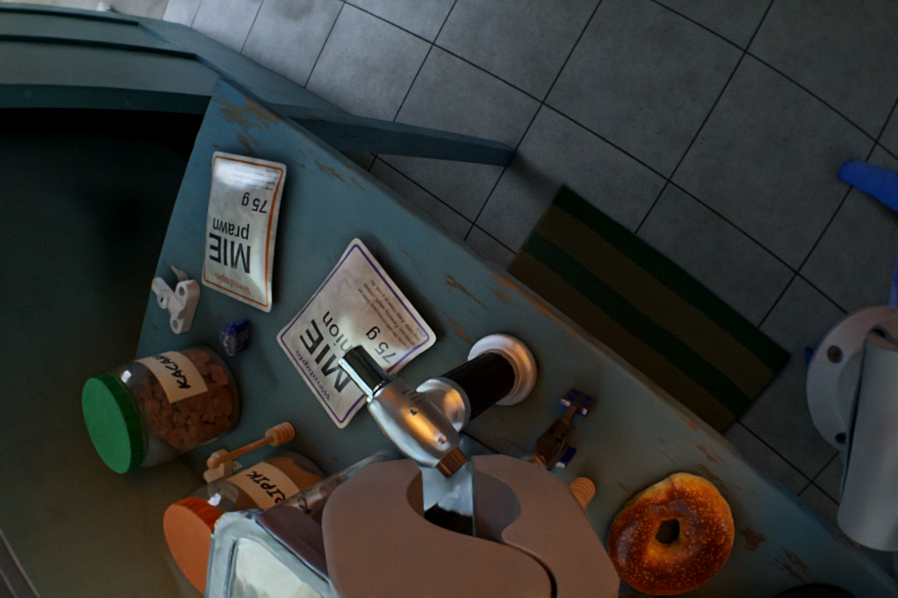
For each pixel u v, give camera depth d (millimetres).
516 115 1161
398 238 491
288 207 550
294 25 1421
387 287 490
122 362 840
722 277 1002
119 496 644
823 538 340
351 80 1355
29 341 760
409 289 493
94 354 819
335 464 572
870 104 794
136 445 514
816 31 821
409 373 506
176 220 648
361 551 131
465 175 1242
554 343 434
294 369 579
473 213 1247
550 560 123
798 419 954
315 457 585
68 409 707
